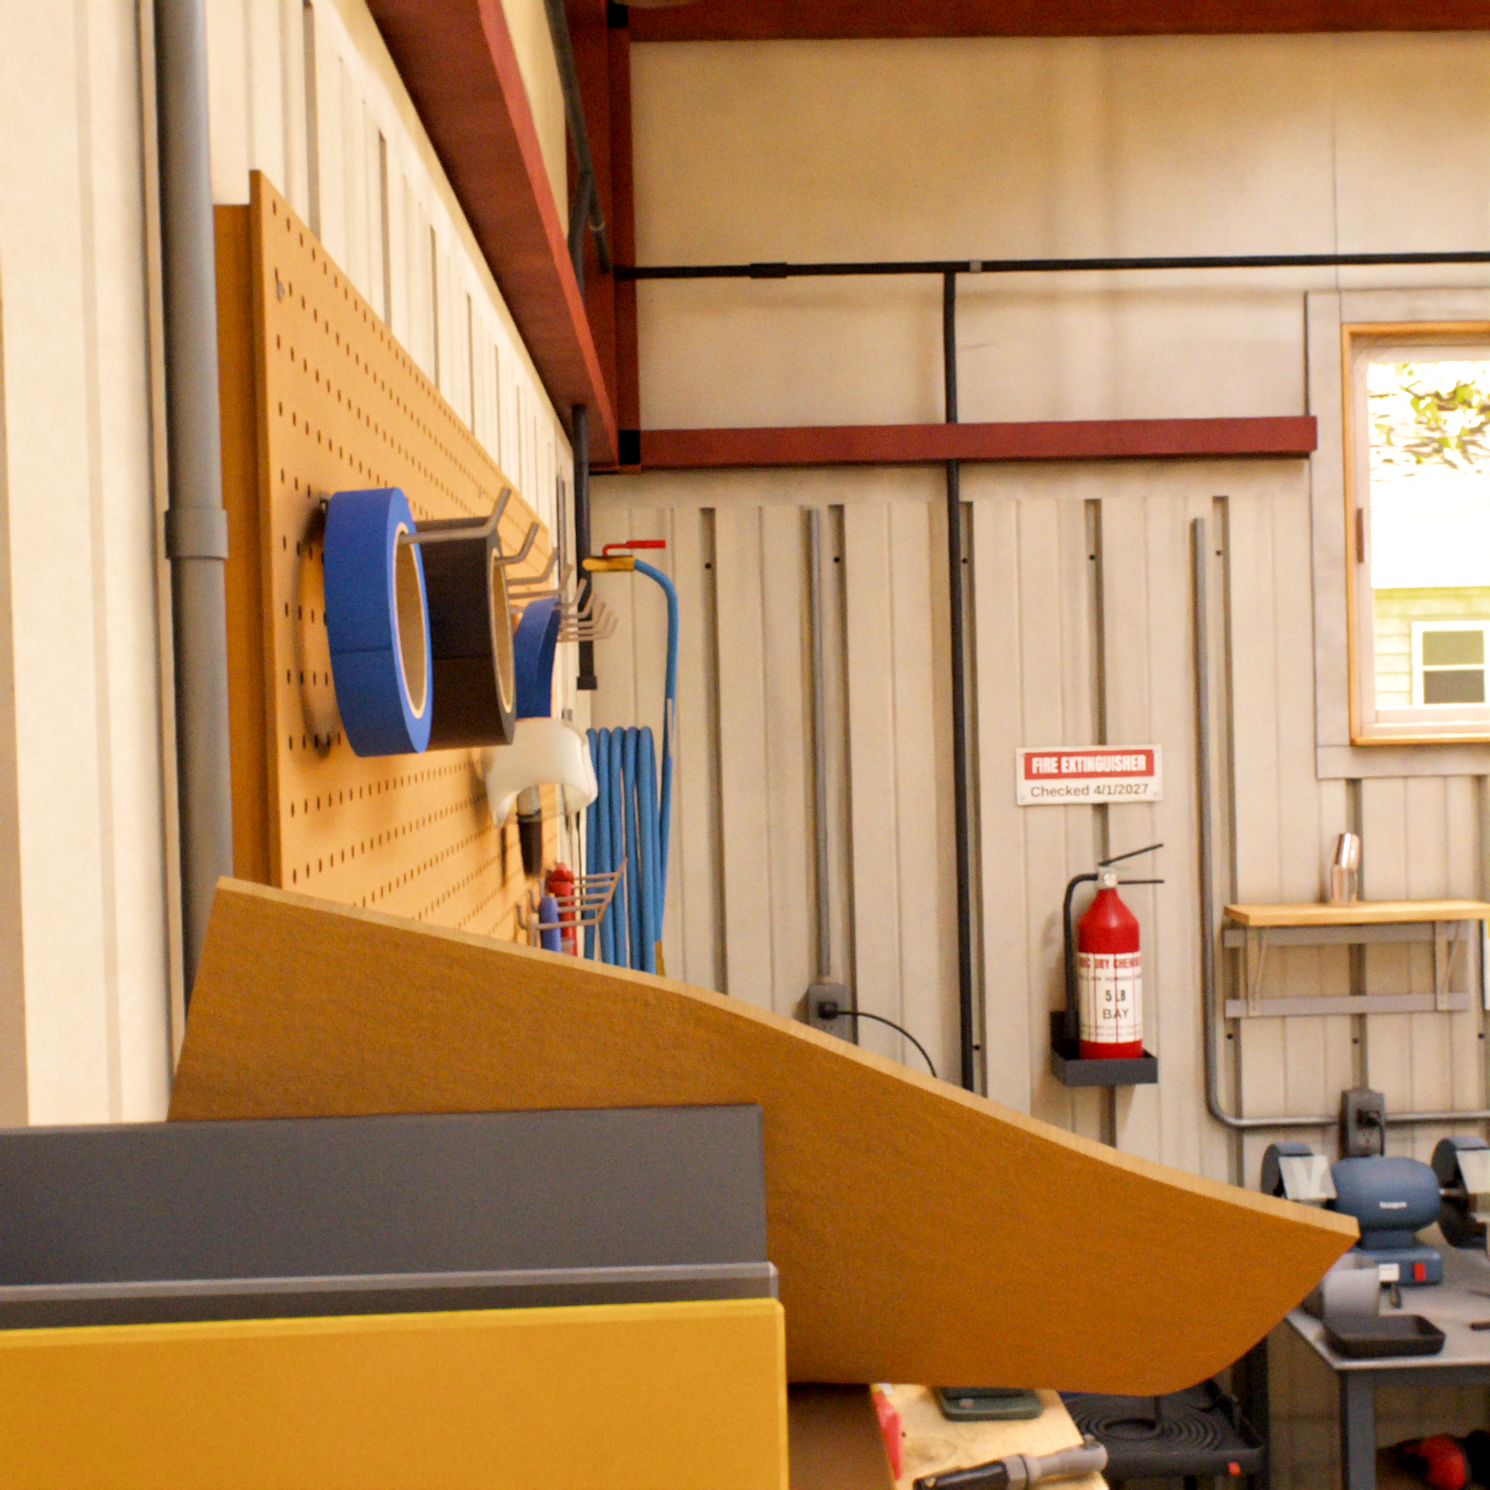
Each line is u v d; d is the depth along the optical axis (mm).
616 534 3411
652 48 3409
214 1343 229
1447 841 3472
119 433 610
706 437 3353
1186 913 3456
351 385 894
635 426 3349
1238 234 3451
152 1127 348
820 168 3418
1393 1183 3246
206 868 648
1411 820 3468
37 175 539
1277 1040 3465
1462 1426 3488
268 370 716
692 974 3427
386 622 758
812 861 3432
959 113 3427
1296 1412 3477
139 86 644
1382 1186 3243
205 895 648
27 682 520
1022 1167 345
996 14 3360
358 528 770
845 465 3438
